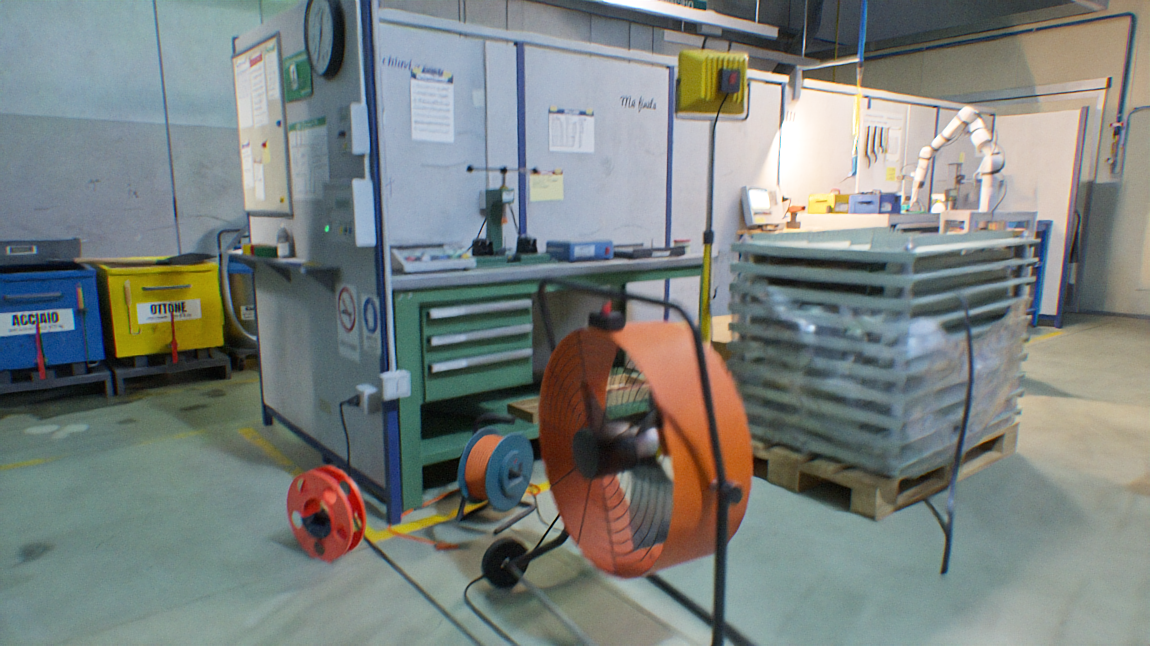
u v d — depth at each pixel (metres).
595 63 3.876
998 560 2.395
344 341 2.800
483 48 3.456
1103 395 4.388
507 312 2.906
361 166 2.508
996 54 7.836
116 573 2.319
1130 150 7.037
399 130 3.252
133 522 2.679
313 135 2.816
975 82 8.021
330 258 2.829
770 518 2.695
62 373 4.948
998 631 2.007
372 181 2.442
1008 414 3.292
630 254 3.335
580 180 3.917
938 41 8.276
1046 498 2.889
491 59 3.490
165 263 4.858
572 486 2.139
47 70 4.847
